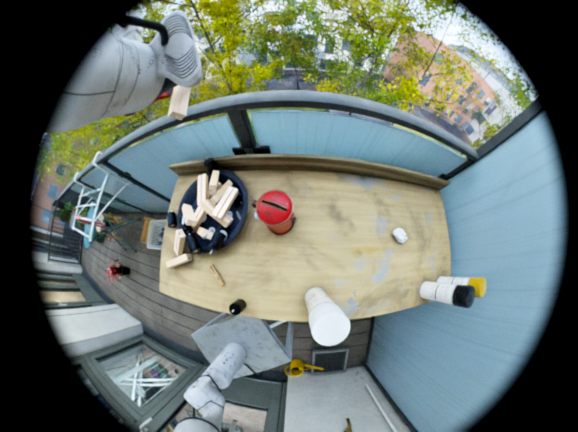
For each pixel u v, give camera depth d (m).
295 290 0.378
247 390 0.709
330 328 0.184
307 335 1.052
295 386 0.734
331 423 0.339
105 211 1.239
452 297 0.230
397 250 0.408
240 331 0.463
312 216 0.432
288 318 0.356
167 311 1.024
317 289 0.352
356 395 0.569
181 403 0.313
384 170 0.424
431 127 0.255
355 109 0.264
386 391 0.490
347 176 0.470
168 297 1.069
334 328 0.184
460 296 0.204
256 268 0.391
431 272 0.386
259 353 0.439
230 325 0.467
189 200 0.420
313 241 0.413
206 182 0.403
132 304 0.970
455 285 0.243
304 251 0.406
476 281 0.209
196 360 0.894
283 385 0.841
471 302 0.177
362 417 0.342
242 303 0.344
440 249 0.408
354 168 0.437
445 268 0.388
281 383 0.867
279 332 1.055
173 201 0.438
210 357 0.413
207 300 0.358
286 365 0.958
